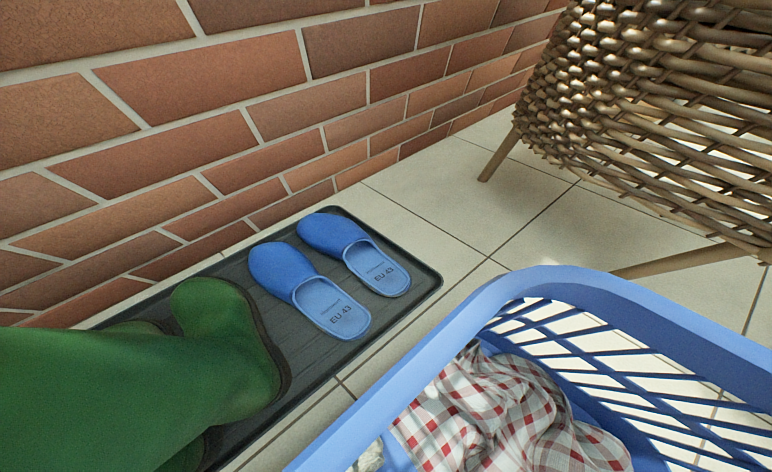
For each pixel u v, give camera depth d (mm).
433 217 553
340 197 593
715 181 262
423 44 406
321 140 431
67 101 210
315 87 346
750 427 185
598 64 280
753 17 187
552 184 618
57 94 204
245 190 417
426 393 306
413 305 420
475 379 323
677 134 257
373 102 437
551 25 614
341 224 460
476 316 167
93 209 293
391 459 306
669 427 242
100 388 114
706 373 177
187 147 300
